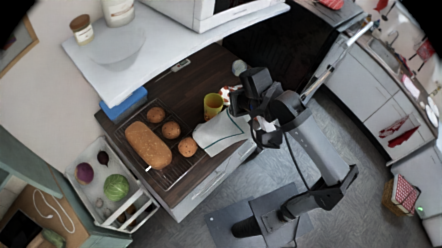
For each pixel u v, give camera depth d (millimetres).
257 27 928
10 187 694
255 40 1004
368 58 1528
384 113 1775
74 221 795
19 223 632
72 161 1062
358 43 1488
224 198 1825
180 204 1073
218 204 1805
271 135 569
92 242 907
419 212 1948
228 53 1164
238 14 563
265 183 1904
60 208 801
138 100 934
